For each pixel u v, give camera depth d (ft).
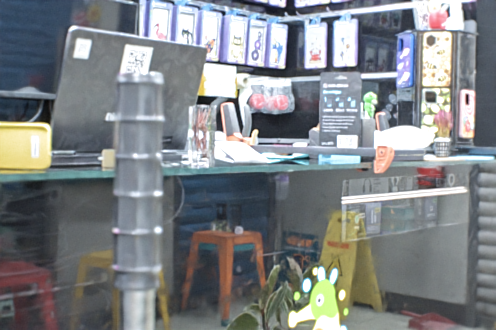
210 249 4.529
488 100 9.787
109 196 3.956
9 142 3.836
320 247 5.351
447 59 7.359
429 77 7.401
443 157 7.024
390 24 10.719
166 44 4.535
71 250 3.792
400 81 7.683
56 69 7.853
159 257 2.387
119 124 2.332
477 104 9.886
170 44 4.559
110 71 4.288
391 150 5.689
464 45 7.474
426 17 7.640
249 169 4.704
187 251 4.388
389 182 6.194
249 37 11.182
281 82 11.671
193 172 4.347
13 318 3.563
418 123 7.471
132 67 4.395
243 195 4.730
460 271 6.979
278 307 5.026
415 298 6.378
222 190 4.588
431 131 7.411
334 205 5.460
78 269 3.827
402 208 7.078
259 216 4.851
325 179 5.368
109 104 4.363
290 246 5.098
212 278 4.550
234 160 4.963
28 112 7.915
